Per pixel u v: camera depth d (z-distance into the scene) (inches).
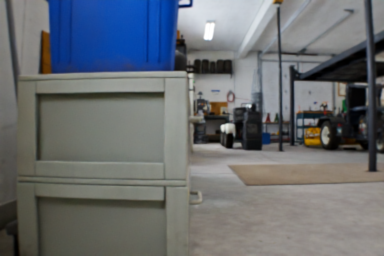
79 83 24.65
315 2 230.68
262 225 42.13
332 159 141.72
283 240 35.79
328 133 217.09
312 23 278.50
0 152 37.63
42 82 24.65
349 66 224.51
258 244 34.76
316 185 72.92
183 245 24.38
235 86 386.25
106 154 25.39
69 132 25.37
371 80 92.76
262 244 34.71
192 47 374.24
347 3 227.92
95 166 24.59
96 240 25.15
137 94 25.32
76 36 25.88
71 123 25.36
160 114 25.34
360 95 202.66
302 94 383.92
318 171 96.47
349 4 229.49
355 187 68.46
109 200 25.10
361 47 173.80
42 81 24.66
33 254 24.38
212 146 280.17
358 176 83.25
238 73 386.38
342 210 48.47
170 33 26.62
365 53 195.09
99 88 24.64
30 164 24.60
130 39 26.09
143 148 25.38
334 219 43.57
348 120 194.68
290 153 185.80
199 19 277.87
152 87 24.64
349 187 68.76
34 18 45.76
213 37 332.98
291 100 287.78
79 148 25.38
